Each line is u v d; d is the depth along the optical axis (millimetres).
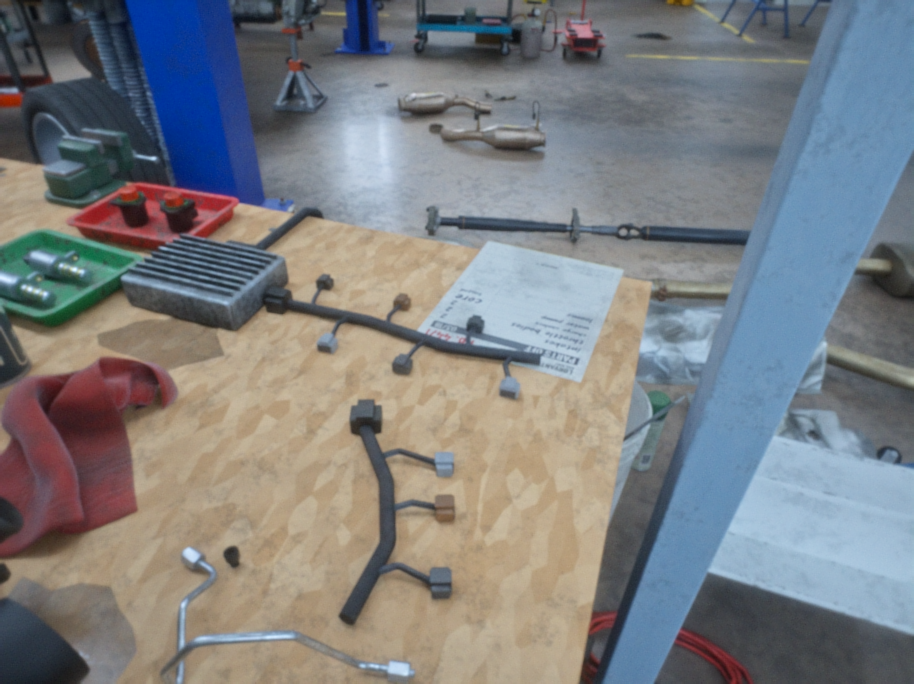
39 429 543
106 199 995
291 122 3964
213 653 448
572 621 473
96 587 487
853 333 2204
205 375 696
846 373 2021
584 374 711
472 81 4861
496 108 4297
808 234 469
